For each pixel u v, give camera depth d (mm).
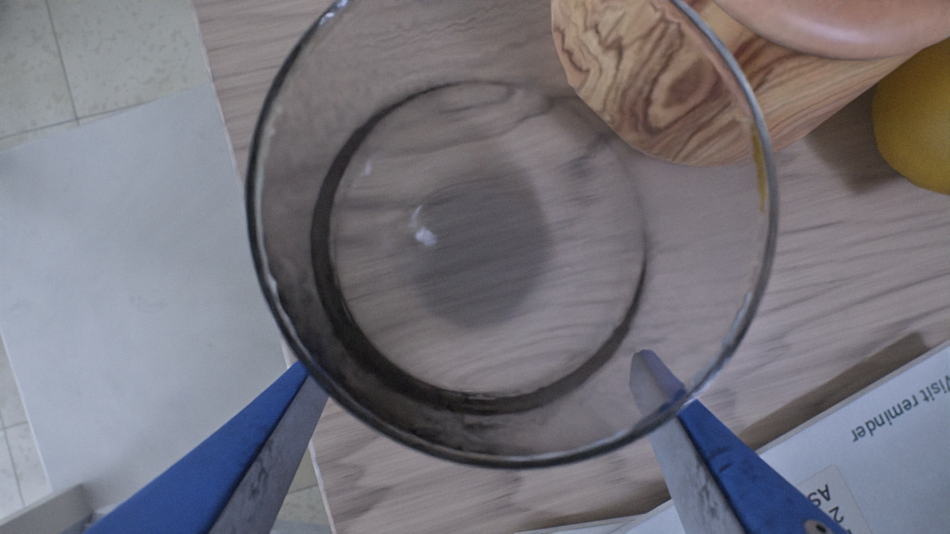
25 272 430
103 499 427
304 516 875
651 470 158
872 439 151
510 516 155
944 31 86
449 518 154
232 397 436
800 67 93
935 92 133
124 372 432
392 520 153
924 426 153
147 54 889
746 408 160
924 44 87
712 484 62
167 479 59
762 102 105
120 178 438
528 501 155
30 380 427
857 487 151
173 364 434
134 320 434
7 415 853
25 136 872
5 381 855
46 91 877
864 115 166
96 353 431
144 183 439
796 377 162
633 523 148
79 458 427
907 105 140
